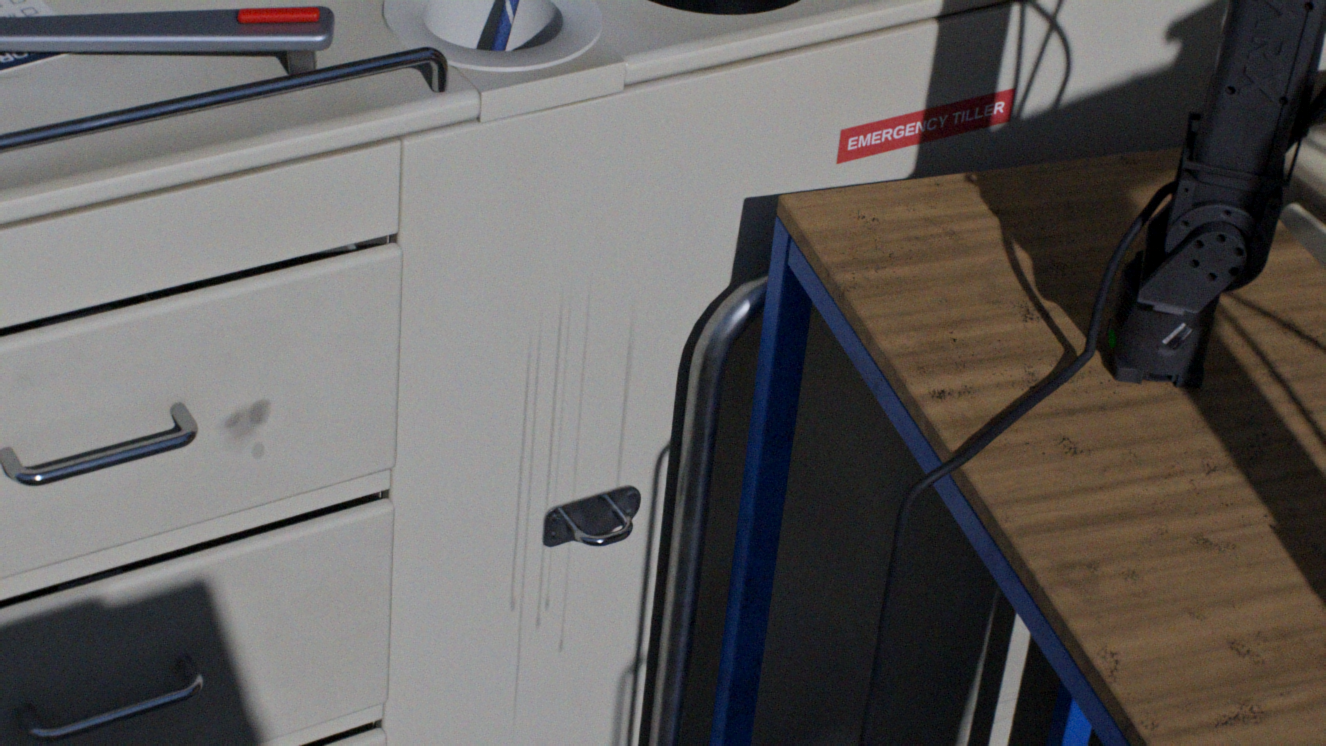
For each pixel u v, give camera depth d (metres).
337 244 1.709
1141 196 1.850
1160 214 1.679
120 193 1.604
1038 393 1.643
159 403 1.687
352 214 1.702
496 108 1.715
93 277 1.627
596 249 1.826
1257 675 1.464
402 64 1.667
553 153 1.760
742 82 1.811
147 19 1.683
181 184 1.627
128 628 1.776
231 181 1.640
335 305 1.717
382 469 1.816
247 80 1.691
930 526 2.180
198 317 1.666
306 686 1.891
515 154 1.744
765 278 1.886
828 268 1.748
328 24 1.679
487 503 1.905
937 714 2.328
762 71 1.815
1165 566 1.532
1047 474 1.591
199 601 1.795
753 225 1.890
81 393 1.651
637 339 1.893
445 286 1.774
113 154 1.610
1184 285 1.617
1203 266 1.607
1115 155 1.891
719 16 1.808
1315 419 1.658
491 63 1.728
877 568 2.174
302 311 1.705
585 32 1.771
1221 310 1.746
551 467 1.918
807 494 2.079
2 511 1.670
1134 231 1.640
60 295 1.622
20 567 1.701
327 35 1.671
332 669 1.895
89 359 1.641
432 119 1.693
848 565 2.153
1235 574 1.531
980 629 2.293
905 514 1.586
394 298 1.739
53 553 1.709
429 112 1.690
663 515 2.007
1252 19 1.528
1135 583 1.518
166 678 1.818
